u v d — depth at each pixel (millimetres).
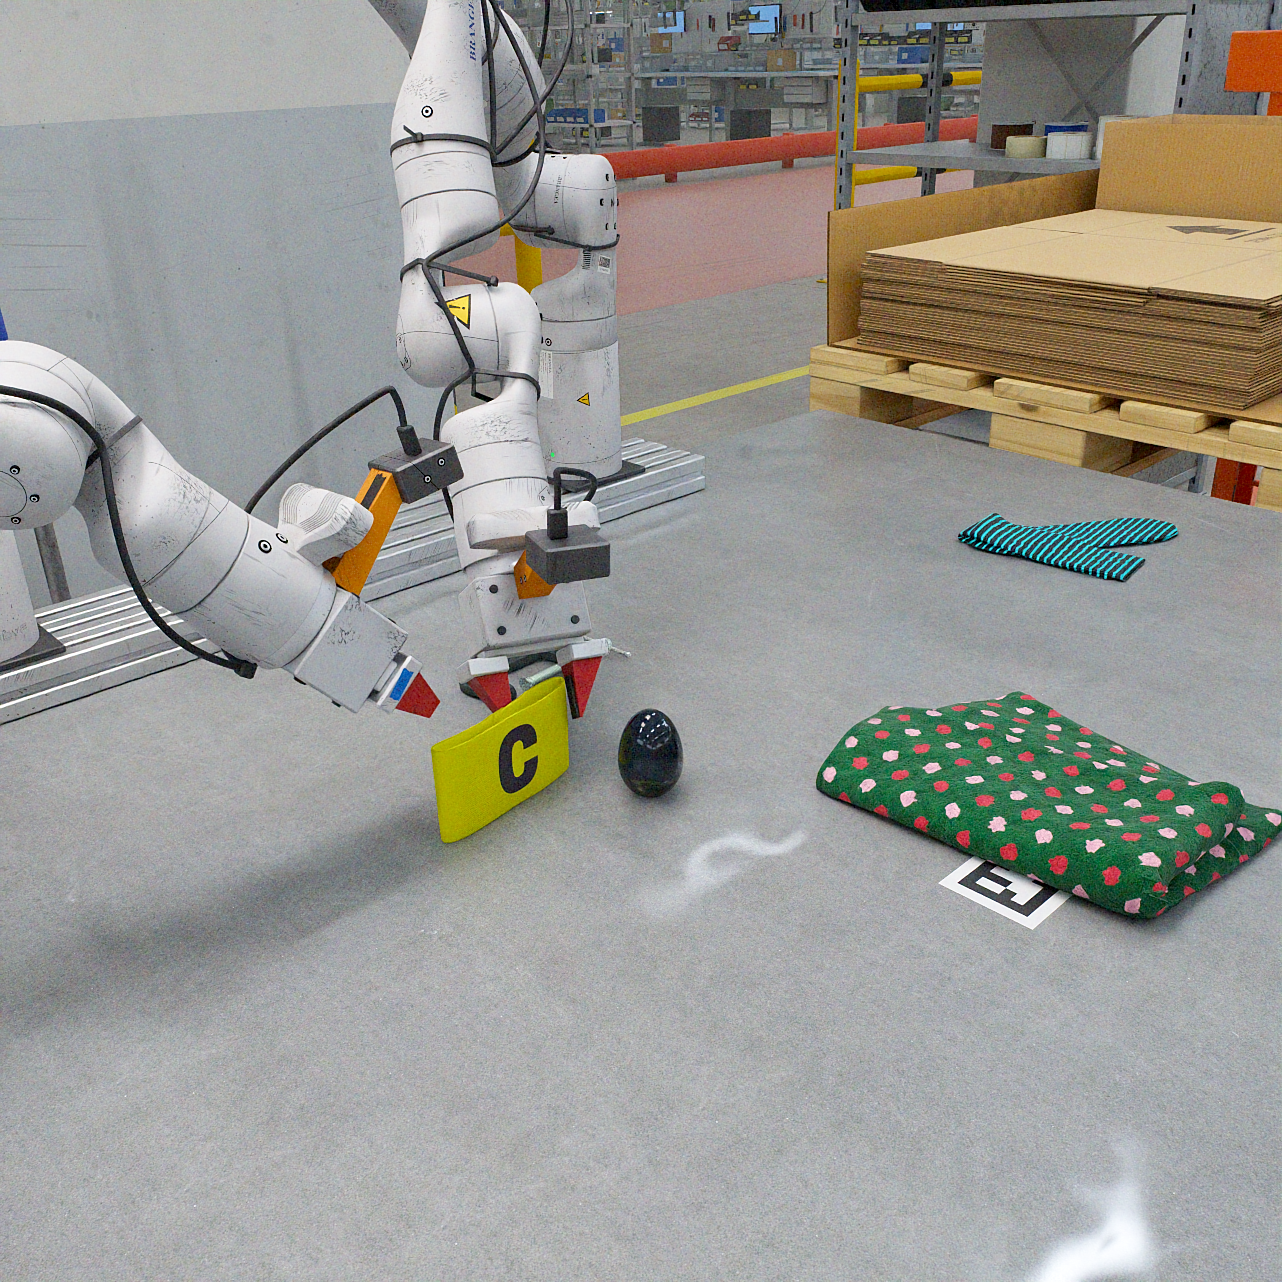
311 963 726
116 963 730
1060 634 1095
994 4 3312
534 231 1270
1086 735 893
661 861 807
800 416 1755
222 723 991
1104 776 819
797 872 792
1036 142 3344
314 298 2894
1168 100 3785
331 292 2918
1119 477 1476
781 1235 551
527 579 829
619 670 1056
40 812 881
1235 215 2113
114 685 1053
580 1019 678
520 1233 556
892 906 758
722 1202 568
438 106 868
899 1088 626
